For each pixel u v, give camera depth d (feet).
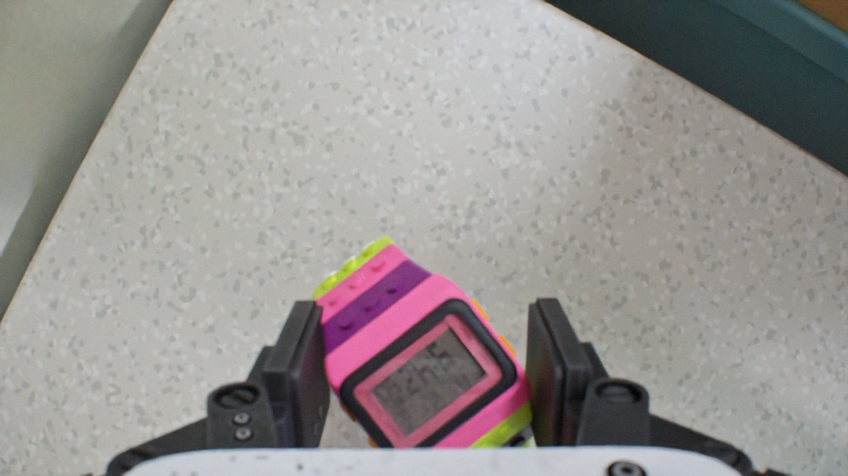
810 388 0.697
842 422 0.696
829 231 0.702
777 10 0.623
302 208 0.701
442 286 0.498
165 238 0.699
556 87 0.706
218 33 0.706
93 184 0.701
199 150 0.702
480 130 0.704
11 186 0.684
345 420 0.694
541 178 0.703
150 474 0.299
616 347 0.698
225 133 0.703
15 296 0.699
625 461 0.298
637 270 0.700
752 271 0.701
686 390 0.696
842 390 0.697
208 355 0.696
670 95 0.706
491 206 0.702
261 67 0.705
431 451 0.318
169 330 0.696
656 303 0.699
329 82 0.705
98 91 0.755
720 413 0.696
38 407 0.693
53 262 0.698
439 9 0.708
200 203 0.700
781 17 0.630
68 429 0.692
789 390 0.697
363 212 0.701
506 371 0.482
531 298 0.699
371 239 0.700
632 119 0.705
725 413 0.696
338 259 0.699
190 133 0.703
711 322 0.699
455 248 0.700
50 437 0.692
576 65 0.707
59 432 0.692
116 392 0.694
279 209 0.701
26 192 0.717
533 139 0.704
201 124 0.703
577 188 0.703
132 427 0.693
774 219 0.703
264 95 0.704
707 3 0.701
